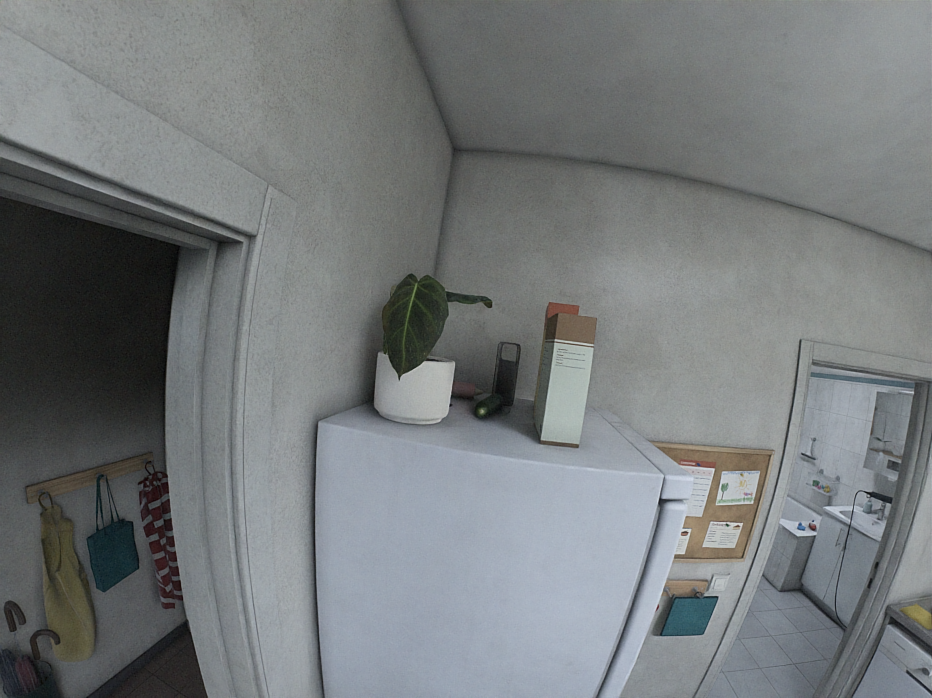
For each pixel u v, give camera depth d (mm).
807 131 651
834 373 2753
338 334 610
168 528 1268
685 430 1090
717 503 1057
